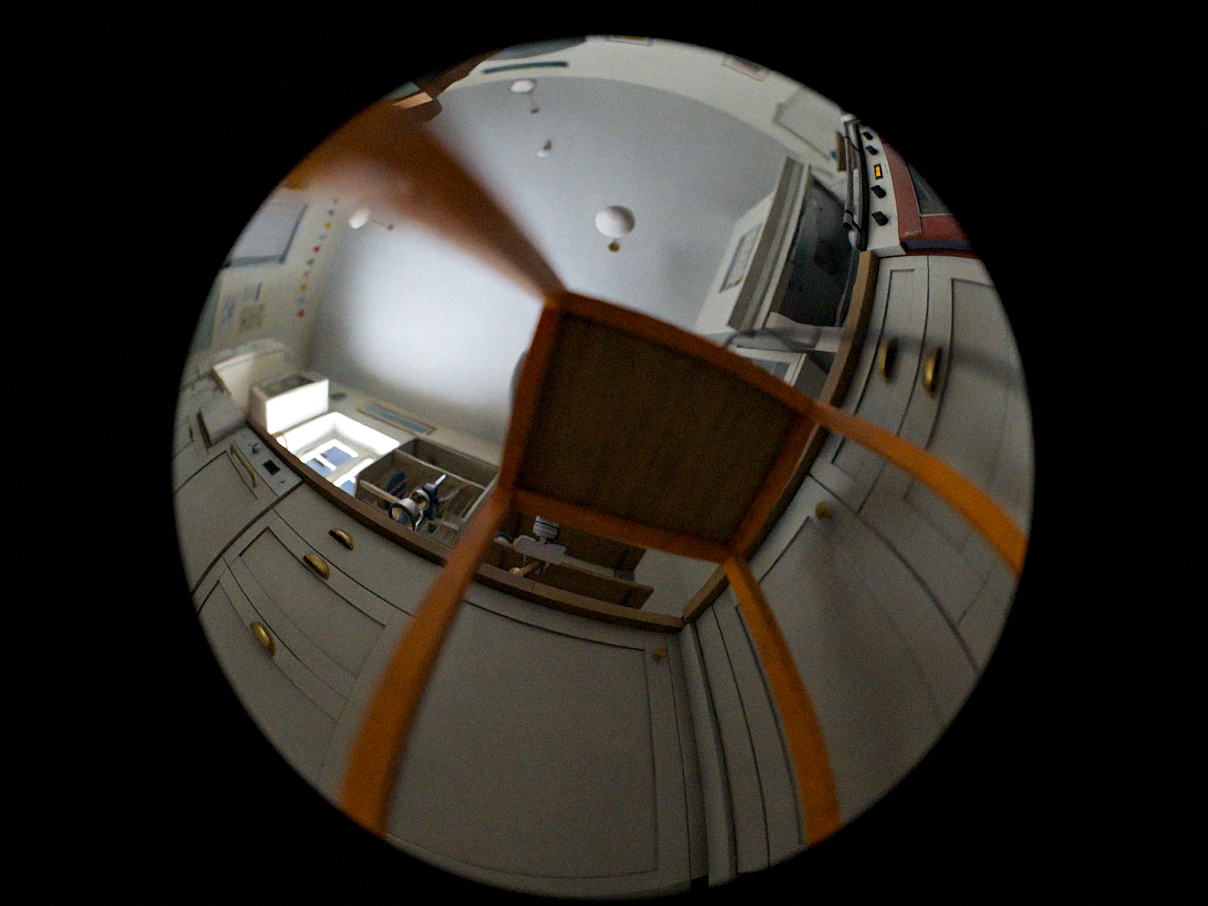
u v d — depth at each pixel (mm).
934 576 140
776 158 1140
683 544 427
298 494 462
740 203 1564
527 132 1182
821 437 449
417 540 583
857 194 431
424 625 172
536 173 1491
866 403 353
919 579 173
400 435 2021
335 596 356
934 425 190
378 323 2040
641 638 638
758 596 347
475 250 93
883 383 310
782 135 813
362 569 451
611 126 1183
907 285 203
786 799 110
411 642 153
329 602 334
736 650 468
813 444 456
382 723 81
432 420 2505
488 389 2393
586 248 1879
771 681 230
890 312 272
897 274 222
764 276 994
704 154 1309
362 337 2079
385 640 354
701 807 208
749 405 364
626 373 352
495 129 1092
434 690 331
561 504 416
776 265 947
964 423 126
